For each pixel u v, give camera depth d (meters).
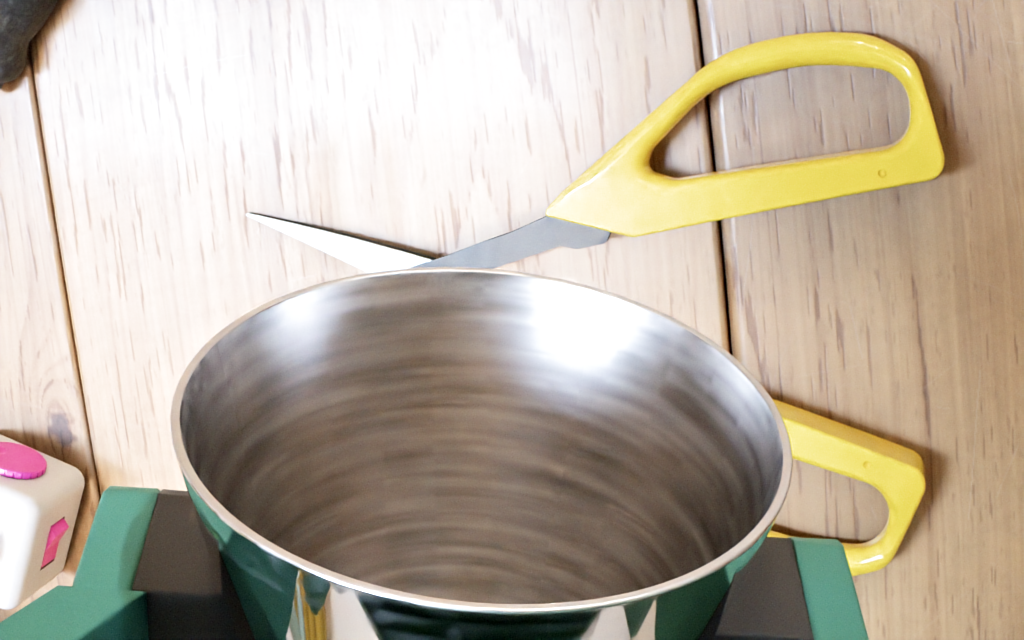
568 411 0.152
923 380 0.372
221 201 0.414
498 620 0.112
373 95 0.392
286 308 0.144
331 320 0.147
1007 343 0.362
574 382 0.150
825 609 0.139
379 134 0.395
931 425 0.375
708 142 0.371
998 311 0.360
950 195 0.355
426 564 0.160
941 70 0.345
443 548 0.160
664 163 0.375
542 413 0.153
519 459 0.155
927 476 0.380
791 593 0.141
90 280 0.434
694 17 0.361
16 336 0.447
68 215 0.429
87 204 0.426
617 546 0.152
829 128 0.359
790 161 0.357
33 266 0.438
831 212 0.366
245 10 0.394
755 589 0.141
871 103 0.354
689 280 0.383
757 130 0.365
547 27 0.372
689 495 0.144
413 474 0.156
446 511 0.158
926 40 0.344
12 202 0.433
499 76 0.380
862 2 0.346
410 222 0.401
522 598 0.160
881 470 0.369
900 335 0.370
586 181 0.368
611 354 0.148
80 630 0.134
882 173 0.346
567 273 0.392
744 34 0.358
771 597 0.141
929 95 0.348
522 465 0.155
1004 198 0.350
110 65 0.410
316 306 0.146
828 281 0.372
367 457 0.154
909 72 0.338
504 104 0.382
